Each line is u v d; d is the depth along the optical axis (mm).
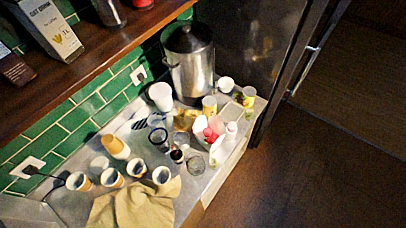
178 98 1151
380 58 2561
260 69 1119
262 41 980
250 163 1894
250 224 1630
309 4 751
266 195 1742
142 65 1024
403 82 2348
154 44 1021
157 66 1122
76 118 862
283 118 2140
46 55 589
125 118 1100
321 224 1615
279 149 1959
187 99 1096
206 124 991
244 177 1828
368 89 2309
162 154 1012
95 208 880
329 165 1863
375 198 1704
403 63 2504
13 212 661
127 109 1076
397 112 2138
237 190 1771
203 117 942
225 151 1010
